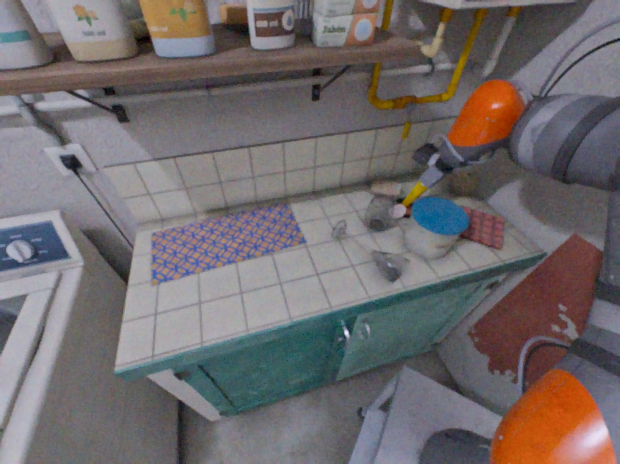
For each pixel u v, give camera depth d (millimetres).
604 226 689
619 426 288
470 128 628
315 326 723
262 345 754
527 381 991
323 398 1337
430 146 793
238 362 814
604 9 611
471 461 503
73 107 623
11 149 671
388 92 843
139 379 956
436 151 796
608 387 305
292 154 890
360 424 1265
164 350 630
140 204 864
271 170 911
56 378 596
